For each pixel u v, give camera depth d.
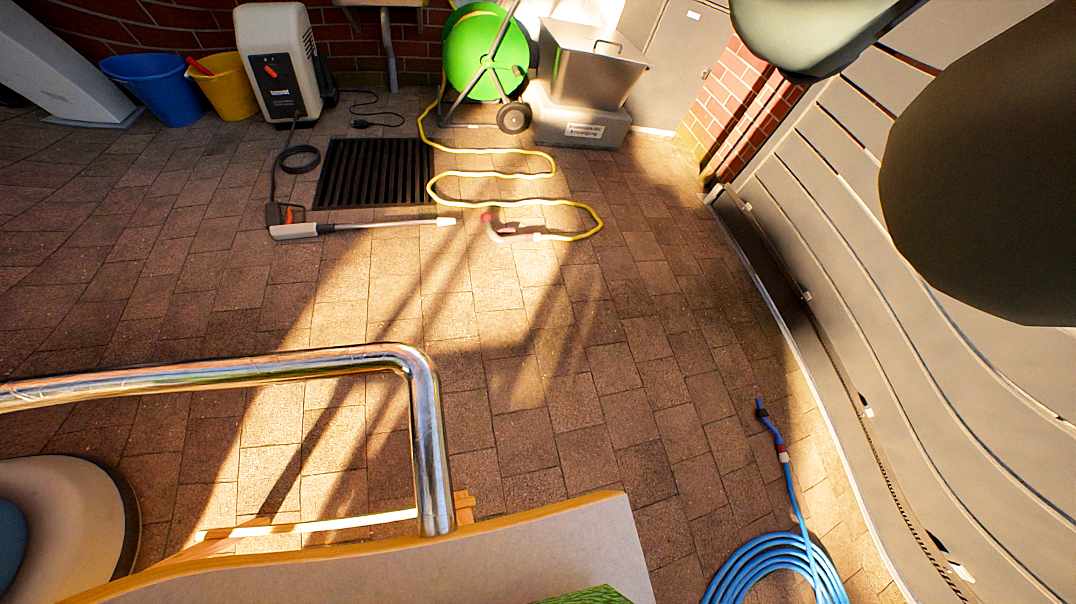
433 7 1.294
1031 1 0.560
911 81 0.691
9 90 1.076
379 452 0.746
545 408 0.890
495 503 0.743
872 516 0.849
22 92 0.968
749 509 0.841
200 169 1.063
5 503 0.436
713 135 1.675
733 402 1.020
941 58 0.638
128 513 0.508
